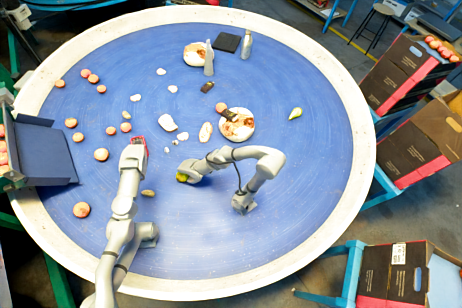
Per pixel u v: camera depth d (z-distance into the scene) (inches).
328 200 41.53
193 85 54.71
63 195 37.85
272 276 29.90
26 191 35.67
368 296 33.27
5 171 29.04
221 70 58.53
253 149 24.66
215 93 53.84
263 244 36.50
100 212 36.96
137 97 51.02
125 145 44.26
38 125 39.91
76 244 33.94
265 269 33.17
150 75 55.50
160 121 46.60
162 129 47.02
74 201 37.50
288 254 35.64
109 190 39.13
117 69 55.87
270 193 41.38
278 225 38.36
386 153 47.41
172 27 67.88
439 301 27.47
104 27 59.35
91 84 52.44
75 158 41.82
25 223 30.48
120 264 24.11
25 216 31.23
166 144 45.15
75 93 50.56
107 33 60.72
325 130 50.55
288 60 63.37
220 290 28.61
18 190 34.16
